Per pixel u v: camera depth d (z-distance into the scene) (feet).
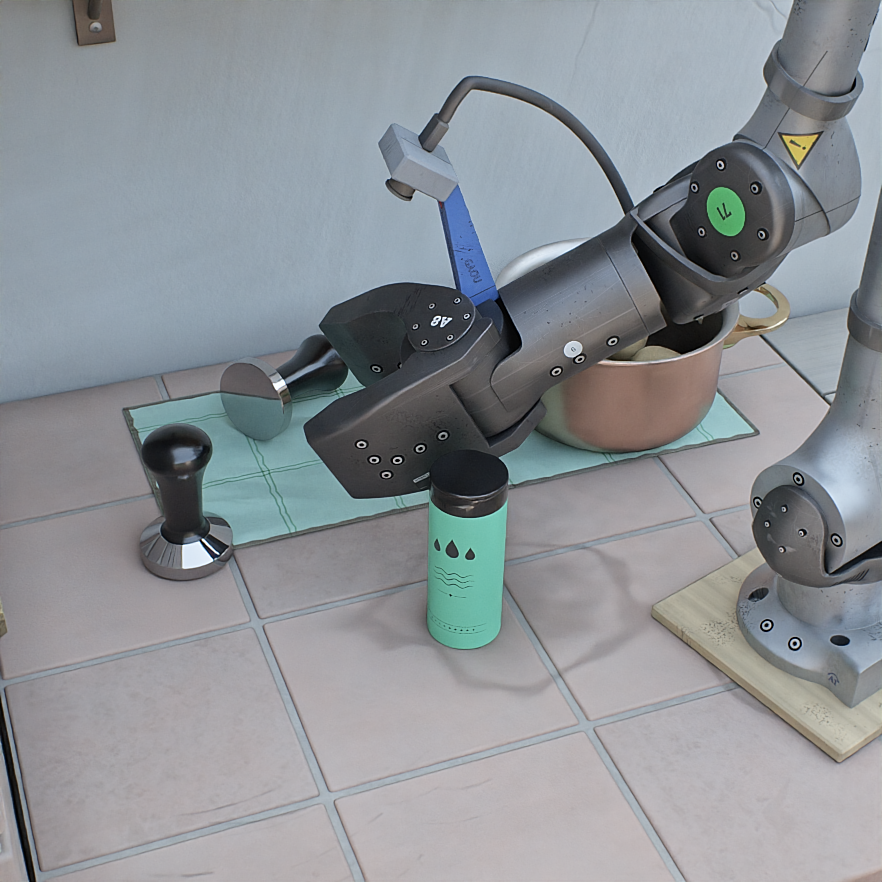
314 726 2.735
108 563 3.087
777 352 4.164
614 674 2.856
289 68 3.350
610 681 2.840
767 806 2.604
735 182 2.533
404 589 3.048
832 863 2.509
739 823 2.573
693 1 3.624
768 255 2.556
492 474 2.736
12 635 2.912
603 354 2.823
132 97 3.258
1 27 3.075
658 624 2.969
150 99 3.275
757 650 2.862
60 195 3.325
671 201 2.735
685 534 3.195
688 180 2.738
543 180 3.760
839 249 4.249
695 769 2.669
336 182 3.554
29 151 3.244
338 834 2.546
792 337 4.209
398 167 2.588
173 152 3.364
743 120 3.876
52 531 3.166
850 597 2.758
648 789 2.630
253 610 2.990
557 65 3.589
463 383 2.774
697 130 3.842
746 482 3.345
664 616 2.949
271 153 3.451
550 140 3.701
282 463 3.363
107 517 3.207
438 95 3.521
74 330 3.527
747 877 2.483
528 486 3.319
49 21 3.103
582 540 3.175
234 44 3.273
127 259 3.472
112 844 2.514
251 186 3.480
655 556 3.136
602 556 3.132
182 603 2.994
